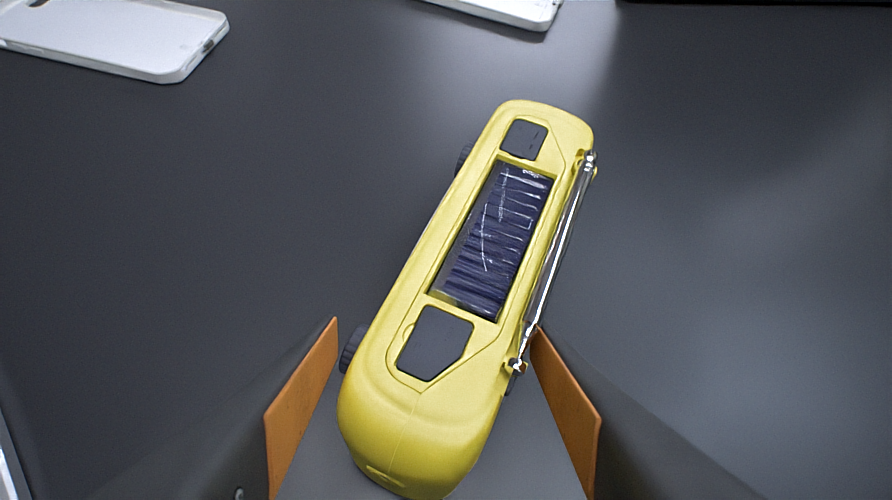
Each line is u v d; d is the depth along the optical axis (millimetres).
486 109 330
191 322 226
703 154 321
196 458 80
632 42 392
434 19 389
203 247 250
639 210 288
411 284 160
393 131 311
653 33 403
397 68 349
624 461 86
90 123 294
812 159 327
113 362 212
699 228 284
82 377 208
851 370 238
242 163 285
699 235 281
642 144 322
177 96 313
